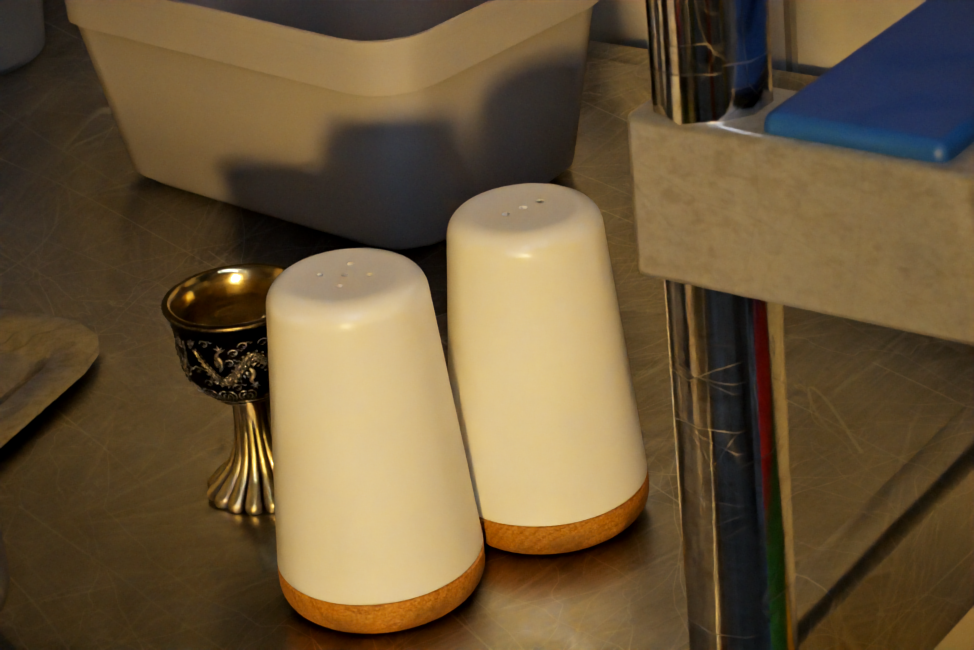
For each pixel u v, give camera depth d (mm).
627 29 1158
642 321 898
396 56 910
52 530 809
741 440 542
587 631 730
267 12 1103
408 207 949
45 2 1262
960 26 533
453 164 951
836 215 499
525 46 959
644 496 776
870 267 499
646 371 865
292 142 963
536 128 983
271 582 769
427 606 733
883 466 796
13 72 1179
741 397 538
